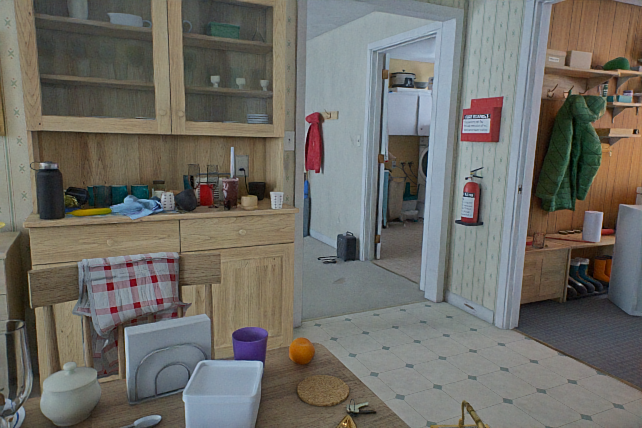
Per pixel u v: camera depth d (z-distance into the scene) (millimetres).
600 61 3869
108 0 2242
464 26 3208
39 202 1903
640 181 4378
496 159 3025
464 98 3257
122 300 1079
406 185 7067
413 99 6552
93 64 2255
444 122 3307
